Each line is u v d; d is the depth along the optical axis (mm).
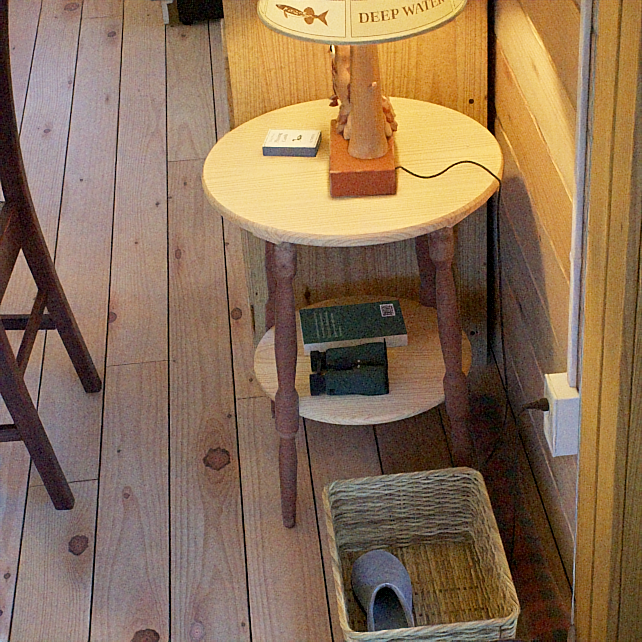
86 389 3156
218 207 2466
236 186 2510
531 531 2643
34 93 4435
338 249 2979
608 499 2142
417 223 2369
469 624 2316
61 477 2824
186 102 4321
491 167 2507
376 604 2560
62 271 3580
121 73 4517
